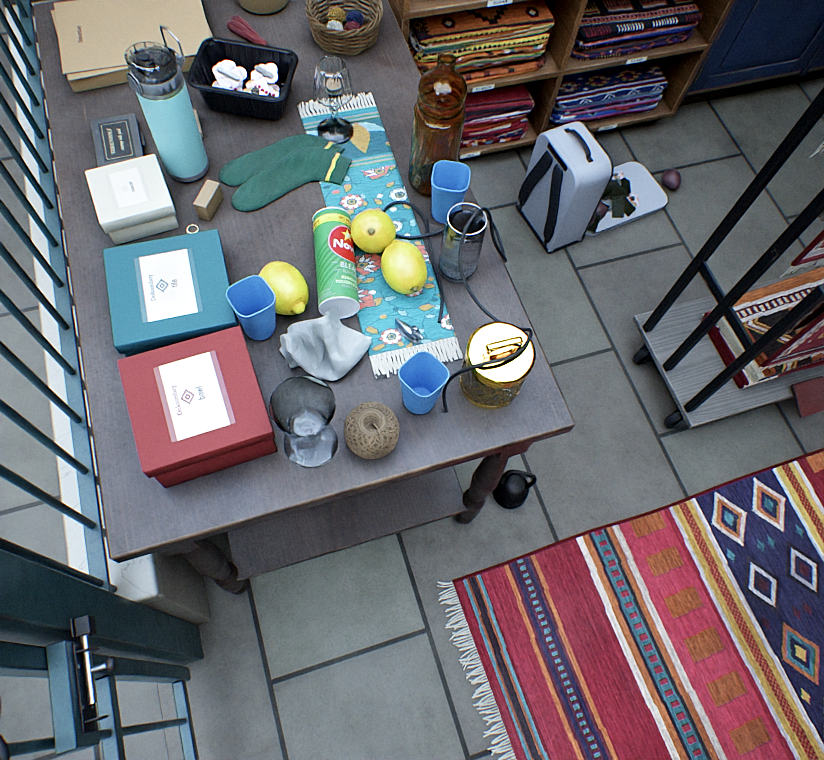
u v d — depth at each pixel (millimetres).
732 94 2517
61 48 1268
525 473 1658
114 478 971
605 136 2395
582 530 1792
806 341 1482
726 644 1690
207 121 1264
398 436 985
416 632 1657
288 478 988
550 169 1953
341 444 1015
